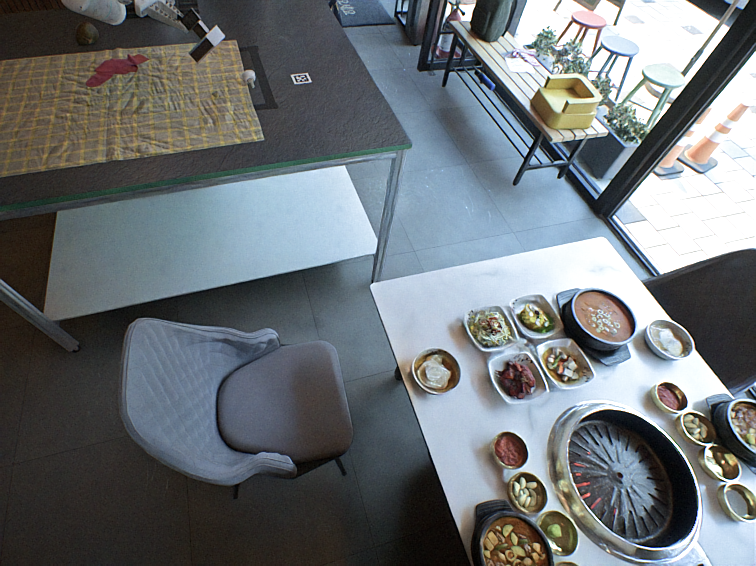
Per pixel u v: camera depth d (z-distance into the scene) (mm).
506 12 2626
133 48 1582
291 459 1185
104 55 1536
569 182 2681
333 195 2122
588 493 1016
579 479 965
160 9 1175
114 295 1693
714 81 1765
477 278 1254
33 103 1341
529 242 2346
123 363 854
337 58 1643
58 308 1640
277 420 1228
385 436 1672
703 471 969
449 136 2873
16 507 1431
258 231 1948
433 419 997
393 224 2349
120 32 1650
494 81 3252
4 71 1438
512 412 1021
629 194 2306
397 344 1107
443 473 928
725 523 906
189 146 1268
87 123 1299
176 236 1896
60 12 1717
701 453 971
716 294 1335
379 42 3605
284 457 1109
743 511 911
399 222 2361
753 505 912
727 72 1707
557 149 2780
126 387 830
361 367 1837
